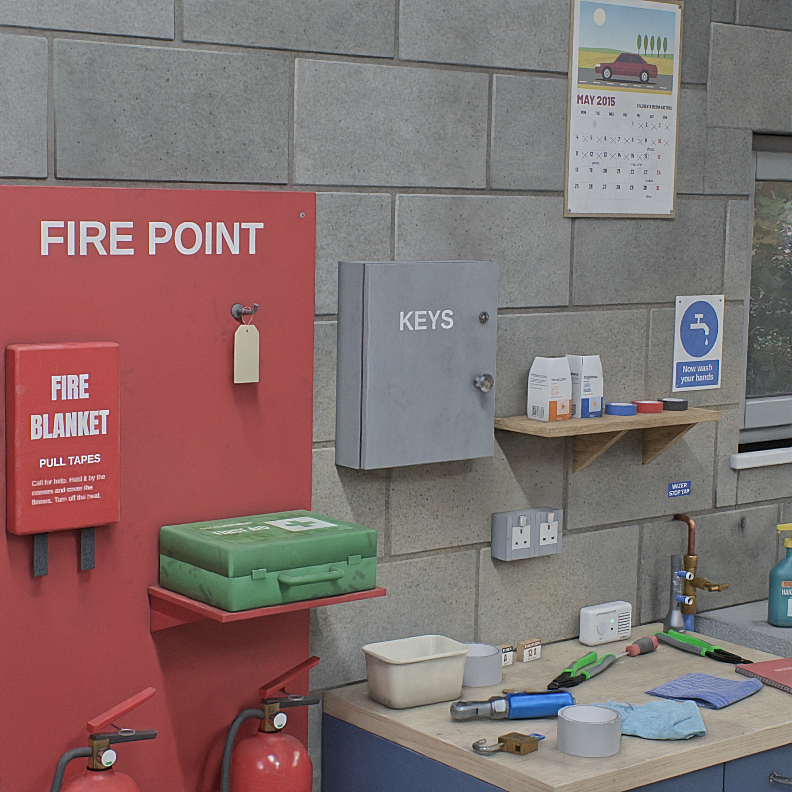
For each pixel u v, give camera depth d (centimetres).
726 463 366.5
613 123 333.5
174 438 276.7
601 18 328.5
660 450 345.5
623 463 346.2
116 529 271.7
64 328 262.2
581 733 270.0
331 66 290.6
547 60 321.5
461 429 305.6
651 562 354.8
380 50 296.7
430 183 306.9
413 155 303.8
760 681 314.5
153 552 276.4
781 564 355.3
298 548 266.8
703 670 321.4
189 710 284.1
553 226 327.1
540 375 318.6
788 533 382.3
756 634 351.2
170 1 269.8
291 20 284.5
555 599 338.1
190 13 272.3
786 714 295.1
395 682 291.6
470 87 310.5
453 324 301.8
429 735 279.9
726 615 364.3
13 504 256.7
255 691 292.2
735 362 364.9
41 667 265.8
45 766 268.1
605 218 335.8
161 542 274.9
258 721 293.3
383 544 308.9
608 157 333.6
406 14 299.4
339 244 295.5
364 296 290.4
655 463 352.3
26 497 256.7
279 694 295.5
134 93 267.4
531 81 319.5
